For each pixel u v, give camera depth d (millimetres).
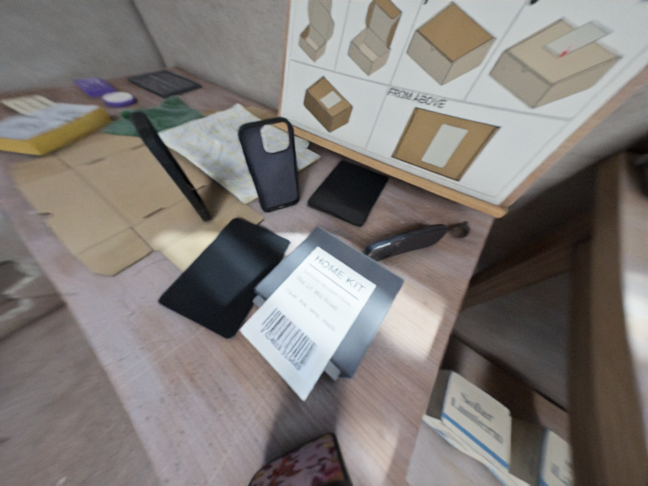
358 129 334
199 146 460
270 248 302
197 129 498
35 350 926
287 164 306
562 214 363
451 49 244
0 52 627
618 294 175
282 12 435
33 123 452
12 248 817
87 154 445
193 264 278
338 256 217
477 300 503
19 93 600
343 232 331
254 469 179
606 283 187
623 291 174
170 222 337
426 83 266
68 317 1001
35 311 970
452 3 233
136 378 216
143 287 273
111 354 229
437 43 249
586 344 224
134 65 800
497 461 463
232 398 205
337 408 201
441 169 290
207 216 323
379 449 186
